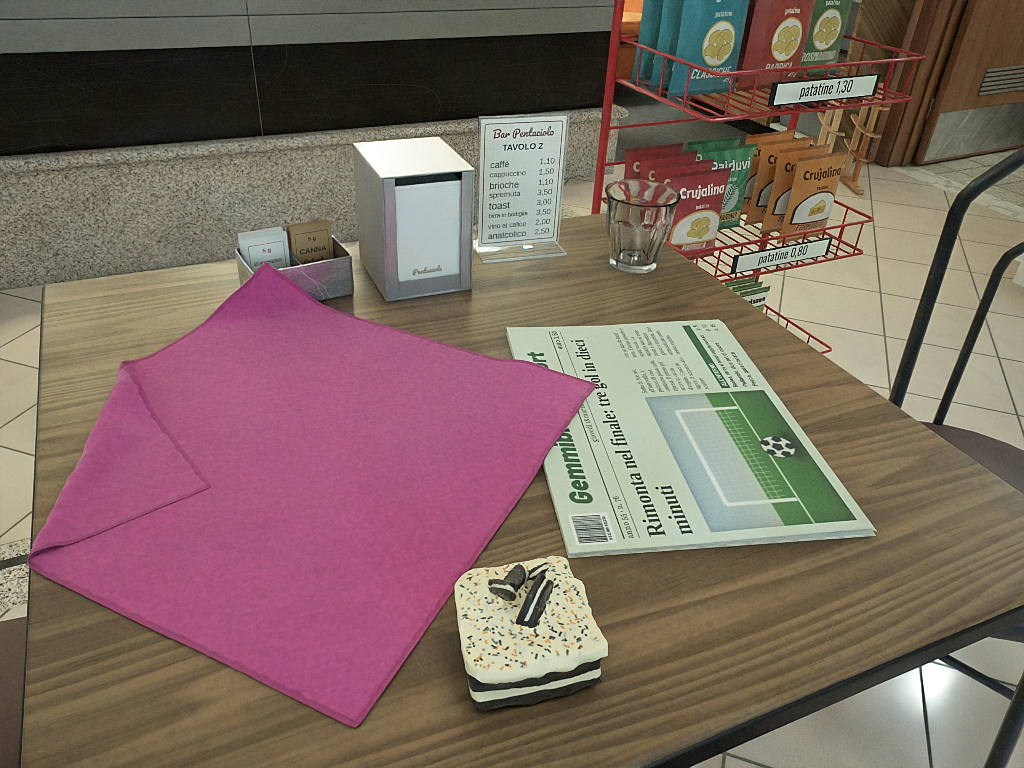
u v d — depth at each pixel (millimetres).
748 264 1491
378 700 458
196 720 443
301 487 601
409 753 433
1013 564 576
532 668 436
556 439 657
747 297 1843
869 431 701
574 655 444
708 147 1624
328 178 2911
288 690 459
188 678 464
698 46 1337
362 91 2838
